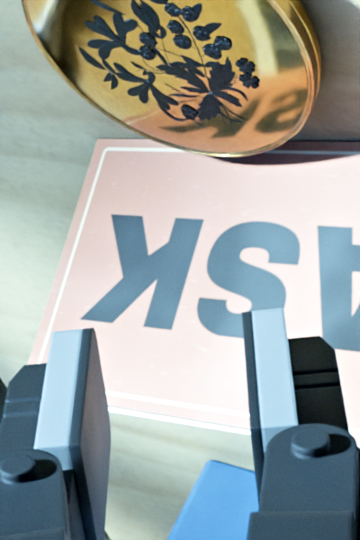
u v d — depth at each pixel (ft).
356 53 1.202
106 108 1.367
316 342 0.764
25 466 0.674
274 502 0.626
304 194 1.305
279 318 0.765
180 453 2.004
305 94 1.216
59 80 1.435
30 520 0.646
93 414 0.759
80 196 1.470
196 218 1.370
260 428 0.682
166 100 1.301
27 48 1.418
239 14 1.168
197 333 1.326
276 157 1.337
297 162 1.321
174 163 1.409
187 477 2.057
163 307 1.359
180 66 1.252
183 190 1.391
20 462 0.677
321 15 1.186
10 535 0.614
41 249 1.729
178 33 1.218
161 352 1.343
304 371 0.742
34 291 1.825
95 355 0.794
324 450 0.648
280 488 0.634
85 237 1.448
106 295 1.406
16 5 1.372
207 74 1.244
